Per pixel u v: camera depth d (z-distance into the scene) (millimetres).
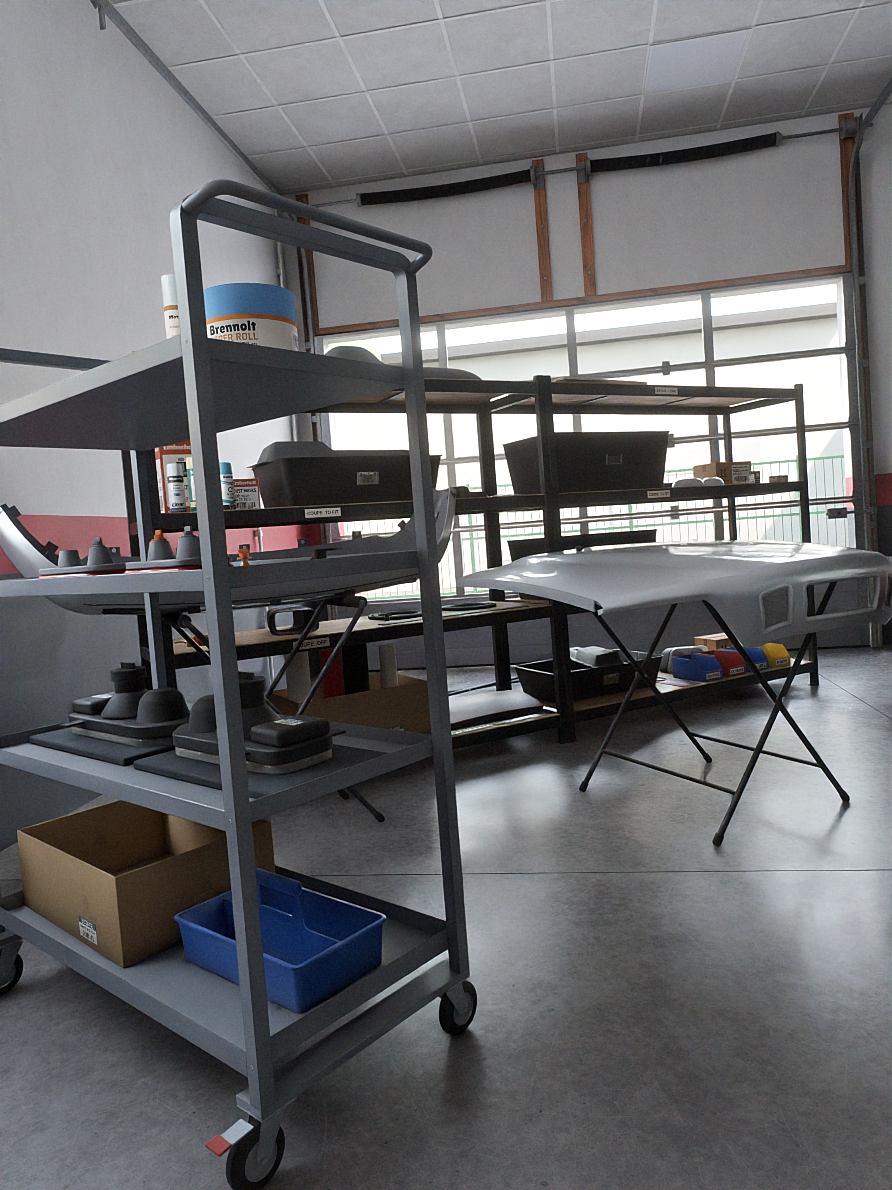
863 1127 1450
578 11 4753
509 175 6454
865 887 2353
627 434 4428
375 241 6784
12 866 3038
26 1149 1555
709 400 5126
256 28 4686
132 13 4483
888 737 3843
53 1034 1927
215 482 1343
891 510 6308
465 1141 1486
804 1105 1513
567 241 6550
